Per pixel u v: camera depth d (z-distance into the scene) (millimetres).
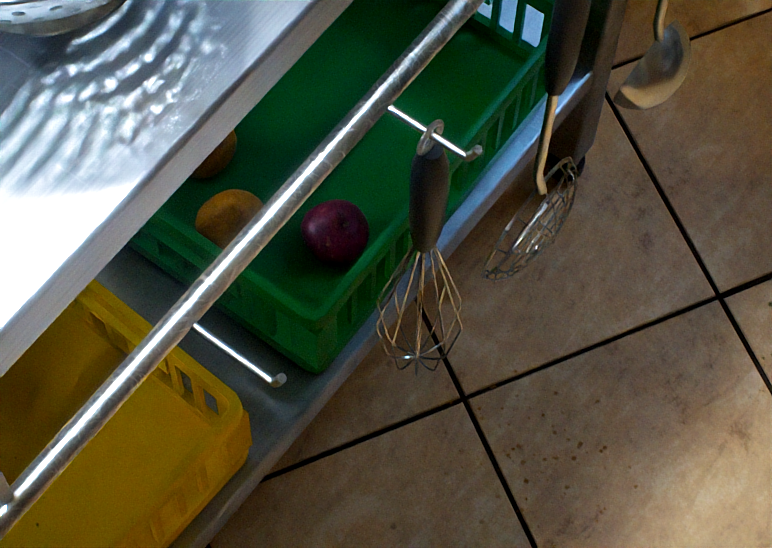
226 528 1784
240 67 961
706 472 1818
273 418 1585
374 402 1847
